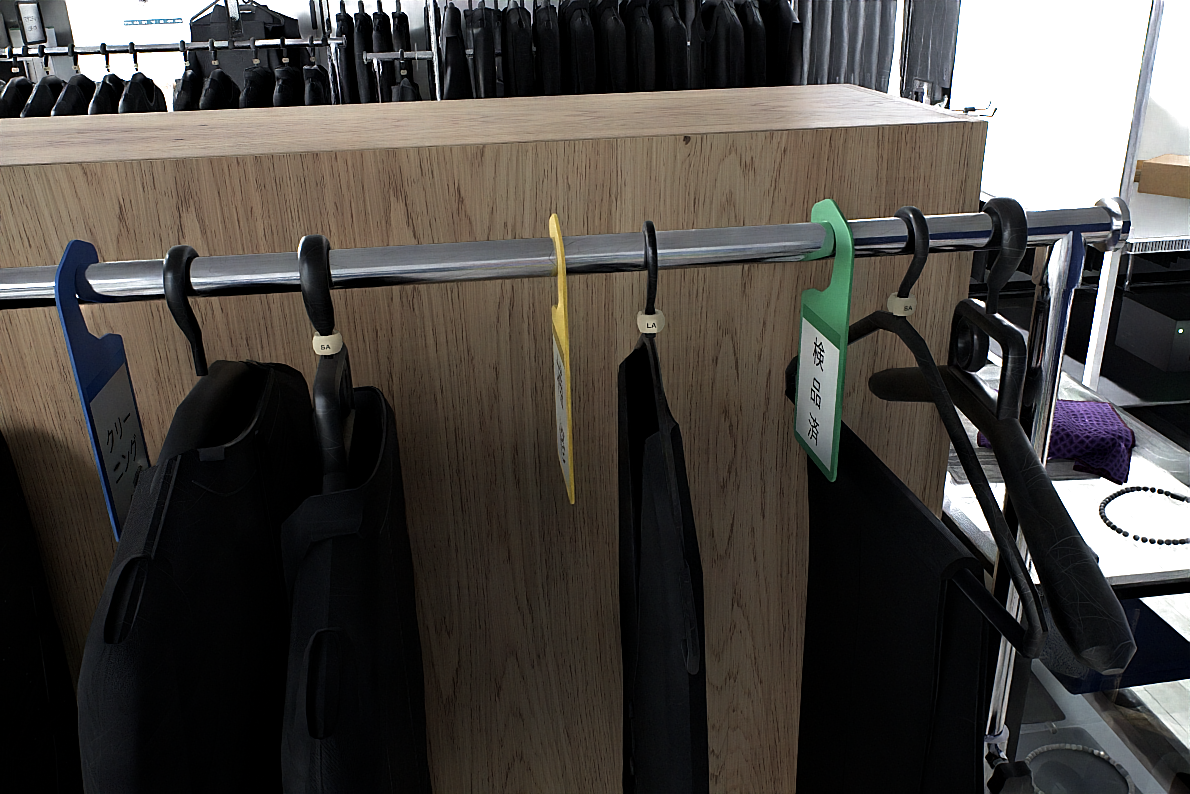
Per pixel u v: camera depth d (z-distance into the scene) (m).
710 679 1.159
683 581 0.560
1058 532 0.624
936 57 4.804
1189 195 4.095
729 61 2.558
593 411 1.012
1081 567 0.605
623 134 0.931
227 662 0.601
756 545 1.097
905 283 0.692
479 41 2.441
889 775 0.774
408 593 0.872
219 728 0.580
